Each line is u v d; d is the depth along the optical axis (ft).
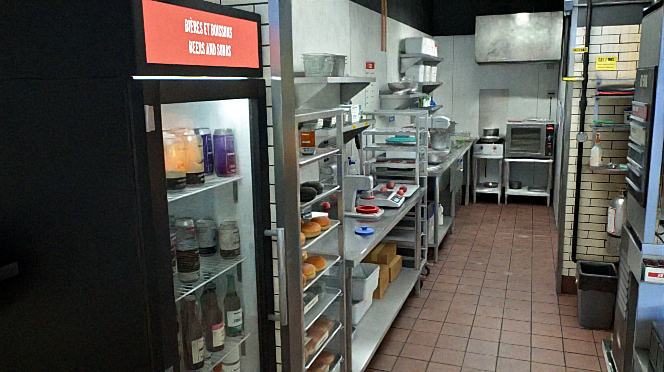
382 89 18.378
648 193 5.244
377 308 12.103
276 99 5.795
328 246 9.254
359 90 14.190
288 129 5.973
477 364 11.032
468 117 26.975
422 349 11.693
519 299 14.267
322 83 11.121
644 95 5.488
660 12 5.048
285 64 5.828
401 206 12.147
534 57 23.275
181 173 4.962
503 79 26.097
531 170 26.368
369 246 9.290
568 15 13.522
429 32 25.993
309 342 7.518
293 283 6.292
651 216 5.270
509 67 25.910
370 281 11.456
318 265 7.641
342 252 8.218
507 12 24.499
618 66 13.211
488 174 27.113
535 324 12.790
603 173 13.736
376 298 12.650
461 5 26.181
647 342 5.479
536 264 16.953
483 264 17.066
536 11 25.086
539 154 24.298
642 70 5.650
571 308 13.645
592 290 12.354
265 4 5.660
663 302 5.364
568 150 13.922
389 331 12.569
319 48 12.857
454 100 27.070
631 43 13.031
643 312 5.444
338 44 14.082
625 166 12.983
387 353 11.549
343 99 14.386
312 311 7.678
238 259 5.970
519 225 21.575
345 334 8.493
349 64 14.989
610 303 12.279
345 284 8.743
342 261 8.244
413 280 13.775
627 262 6.679
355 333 10.701
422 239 16.223
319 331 7.851
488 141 24.958
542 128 24.067
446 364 11.075
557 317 13.145
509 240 19.561
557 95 25.391
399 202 12.084
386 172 16.008
